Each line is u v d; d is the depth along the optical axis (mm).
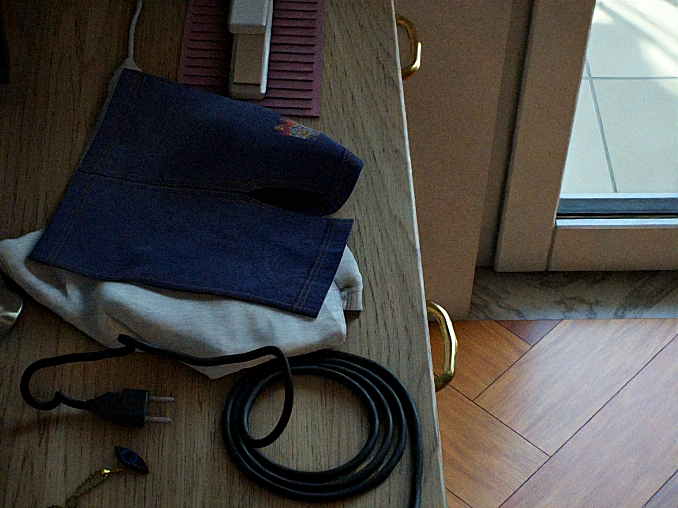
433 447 1207
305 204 1369
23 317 1279
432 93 1985
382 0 1564
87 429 1207
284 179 1362
